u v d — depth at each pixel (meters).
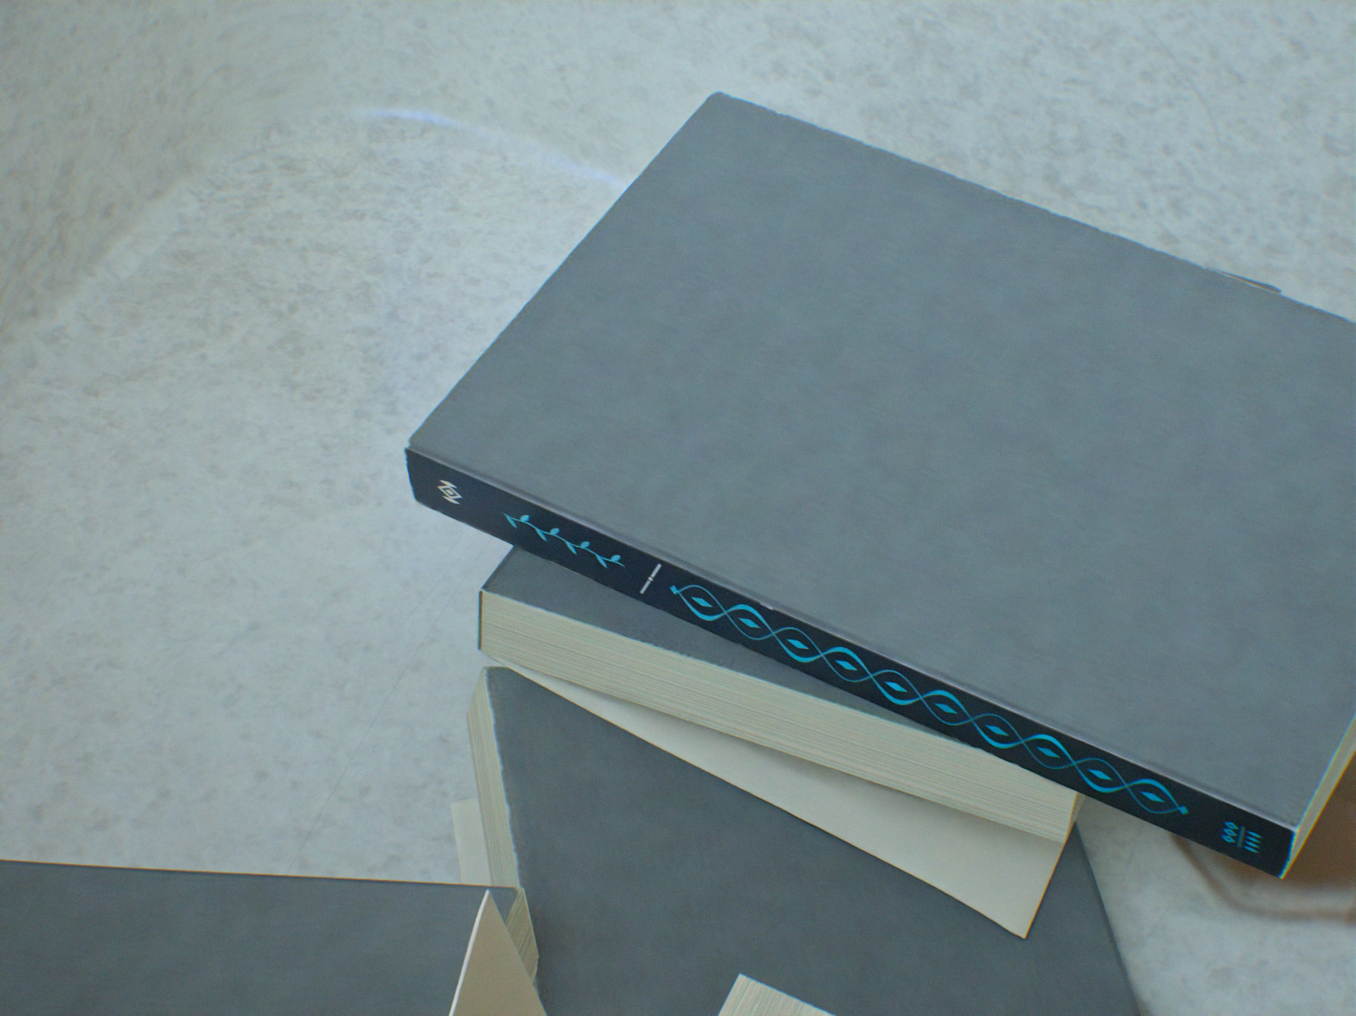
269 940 0.386
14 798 0.462
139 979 0.382
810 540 0.419
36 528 0.508
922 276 0.458
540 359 0.448
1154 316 0.449
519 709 0.435
